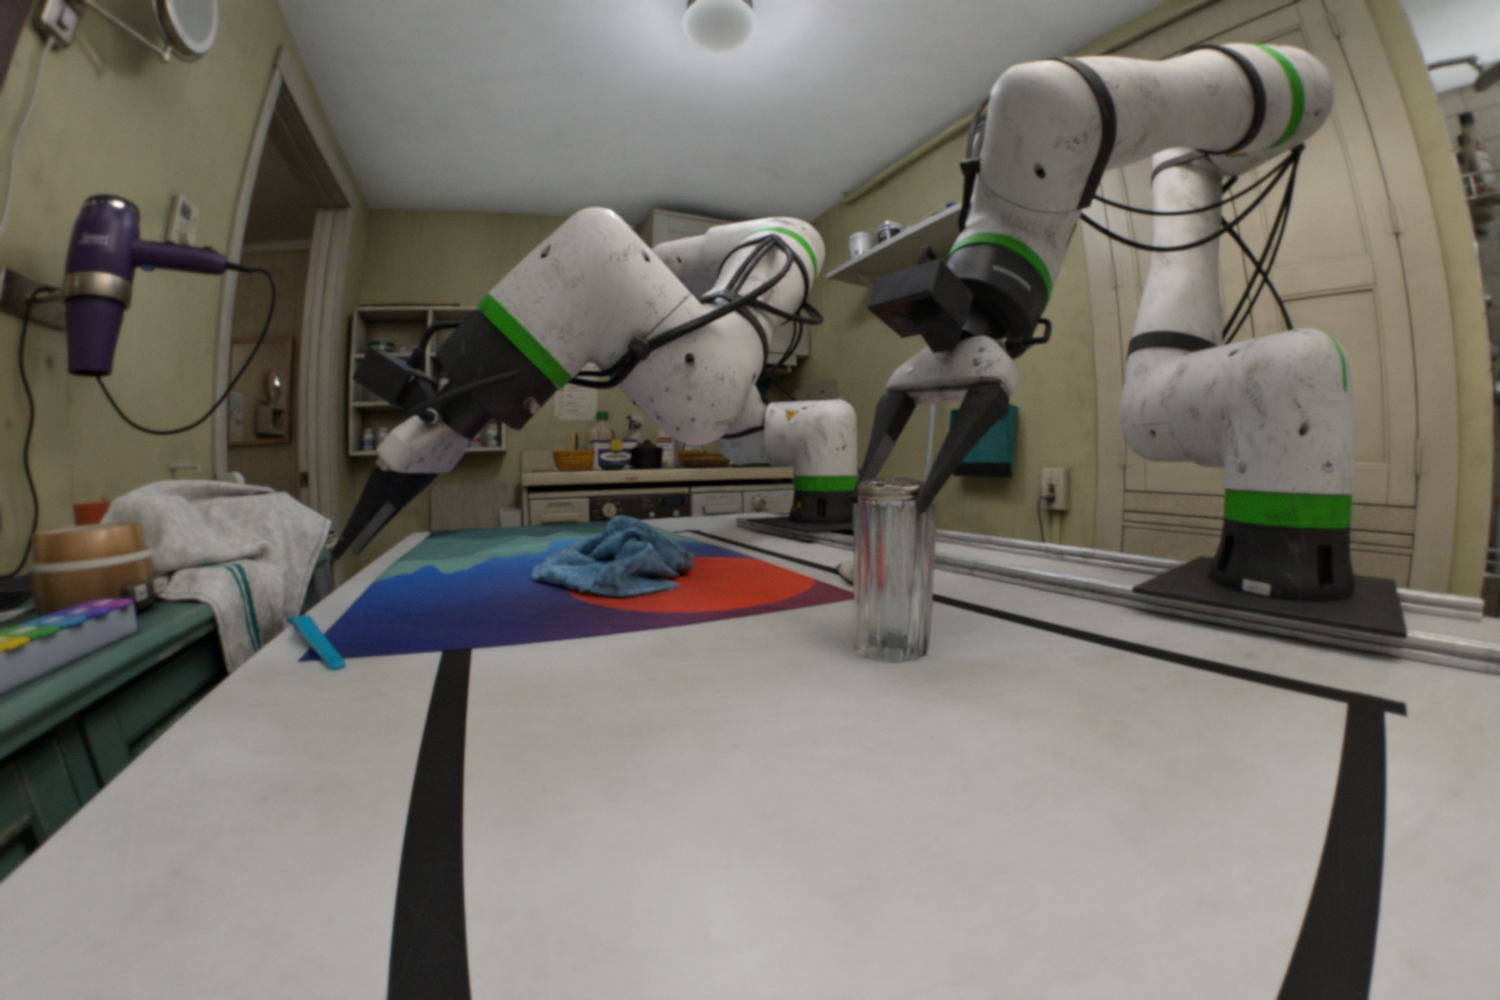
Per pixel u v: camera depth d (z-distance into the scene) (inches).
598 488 79.11
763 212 91.56
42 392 12.89
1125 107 11.35
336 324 62.10
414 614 17.95
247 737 7.65
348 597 19.86
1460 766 4.18
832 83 53.82
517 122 57.16
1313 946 2.91
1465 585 17.79
